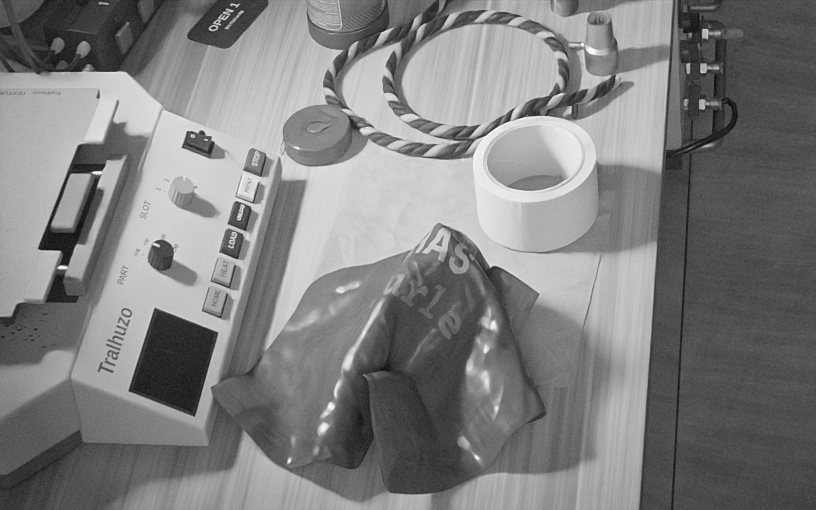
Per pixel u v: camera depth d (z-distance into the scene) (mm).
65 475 1536
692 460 2548
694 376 2655
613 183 1731
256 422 1540
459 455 1514
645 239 1677
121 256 1611
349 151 1795
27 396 1497
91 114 1689
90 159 1699
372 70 1880
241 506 1499
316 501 1496
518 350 1531
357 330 1530
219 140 1742
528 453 1514
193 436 1526
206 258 1642
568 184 1659
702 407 2613
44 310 1565
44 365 1520
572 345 1592
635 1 1924
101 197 1636
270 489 1509
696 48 2626
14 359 1527
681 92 2660
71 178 1634
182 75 1900
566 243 1675
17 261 1559
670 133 2662
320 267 1685
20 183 1630
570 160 1722
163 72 1906
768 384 2633
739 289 2768
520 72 1858
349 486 1504
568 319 1614
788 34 3181
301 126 1799
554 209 1654
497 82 1850
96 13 1882
